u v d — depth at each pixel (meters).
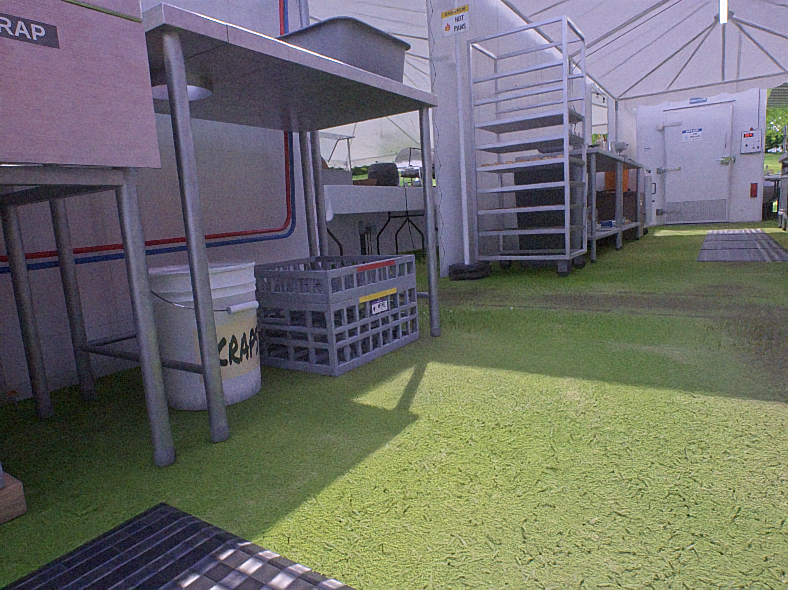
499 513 0.784
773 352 1.478
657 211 9.220
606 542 0.698
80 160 0.828
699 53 6.824
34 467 1.042
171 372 1.311
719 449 0.933
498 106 3.819
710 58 6.896
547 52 5.421
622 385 1.297
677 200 8.949
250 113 1.747
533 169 3.691
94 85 0.842
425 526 0.763
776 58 6.706
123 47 0.881
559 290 2.828
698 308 2.135
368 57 1.623
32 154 0.770
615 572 0.639
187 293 1.256
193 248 1.042
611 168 5.705
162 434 1.000
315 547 0.730
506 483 0.869
